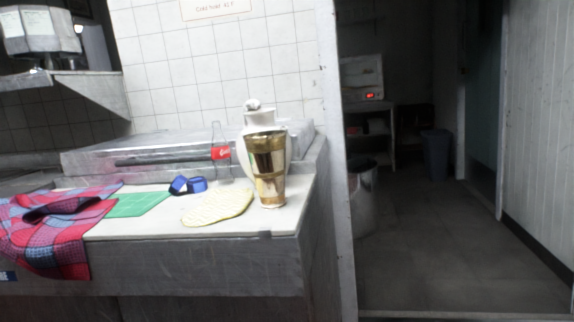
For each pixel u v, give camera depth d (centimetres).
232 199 73.4
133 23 133.8
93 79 124.6
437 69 388.8
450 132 327.2
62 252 66.2
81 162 104.3
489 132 264.7
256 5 124.3
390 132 380.0
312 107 130.3
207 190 87.0
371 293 178.2
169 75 136.7
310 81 128.0
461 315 155.7
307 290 66.1
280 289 61.8
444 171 331.9
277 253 60.0
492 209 262.1
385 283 185.2
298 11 122.5
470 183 317.7
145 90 140.1
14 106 152.5
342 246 141.7
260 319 67.7
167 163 93.0
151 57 136.1
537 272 180.3
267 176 65.6
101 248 66.2
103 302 73.5
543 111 178.0
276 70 129.1
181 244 62.9
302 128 101.1
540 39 176.4
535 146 188.2
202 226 63.9
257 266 61.3
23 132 155.2
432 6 392.9
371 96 390.1
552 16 164.9
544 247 185.9
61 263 67.0
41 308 77.0
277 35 125.8
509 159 221.2
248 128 79.5
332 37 121.6
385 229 248.7
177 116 140.6
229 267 62.4
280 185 67.3
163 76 137.2
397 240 230.6
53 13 113.6
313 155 97.8
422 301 167.7
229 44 129.6
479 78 277.8
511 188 221.2
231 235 60.6
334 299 117.2
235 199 73.3
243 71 131.3
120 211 77.2
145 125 144.1
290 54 126.7
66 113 149.0
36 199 91.5
